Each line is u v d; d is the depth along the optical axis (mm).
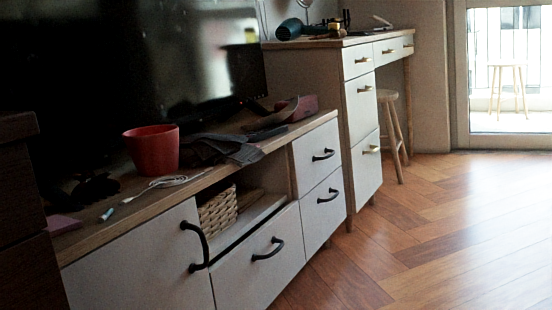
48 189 841
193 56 1278
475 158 2797
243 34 1503
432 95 2846
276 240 1267
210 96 1348
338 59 1701
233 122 1550
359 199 1876
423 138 2925
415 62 2815
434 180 2457
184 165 1095
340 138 1776
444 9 2746
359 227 1944
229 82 1434
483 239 1792
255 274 1193
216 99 1374
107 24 1015
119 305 793
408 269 1604
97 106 992
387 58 2243
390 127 2396
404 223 1962
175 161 1046
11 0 826
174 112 1210
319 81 1734
